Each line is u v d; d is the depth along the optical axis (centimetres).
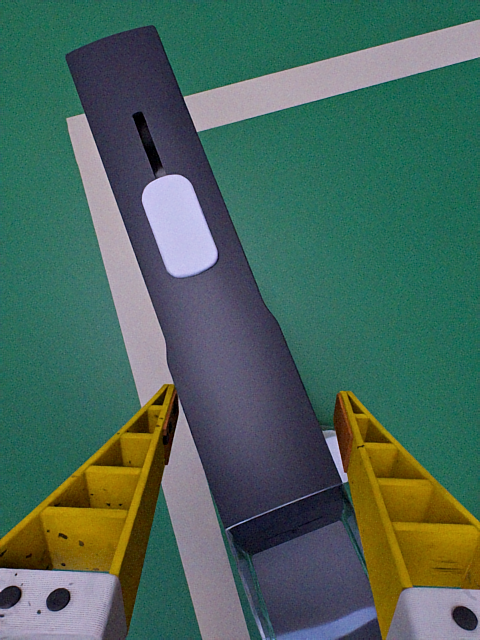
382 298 41.4
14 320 40.7
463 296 41.5
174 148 16.6
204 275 15.7
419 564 11.3
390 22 44.9
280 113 43.5
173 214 15.9
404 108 43.8
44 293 41.0
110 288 41.2
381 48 44.5
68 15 44.5
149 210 15.9
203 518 38.8
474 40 44.7
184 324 15.4
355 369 40.6
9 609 8.7
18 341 40.5
